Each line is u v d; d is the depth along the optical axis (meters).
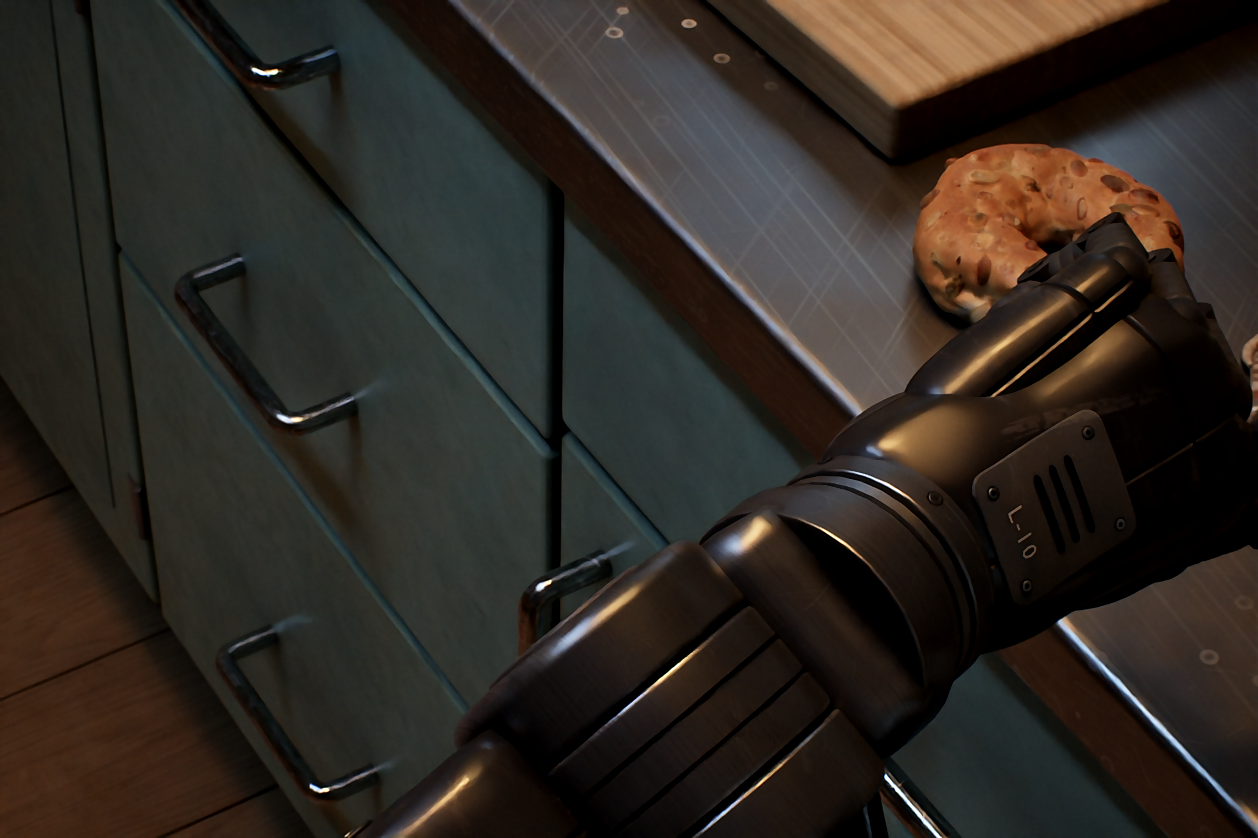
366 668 1.506
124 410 1.735
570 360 1.140
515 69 1.039
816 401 0.932
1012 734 0.944
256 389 1.376
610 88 1.029
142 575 1.840
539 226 1.120
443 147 1.173
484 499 1.274
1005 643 0.703
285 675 1.641
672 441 1.087
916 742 1.005
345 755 1.597
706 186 0.992
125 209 1.585
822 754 0.618
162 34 1.426
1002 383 0.700
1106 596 0.729
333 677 1.562
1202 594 0.864
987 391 0.698
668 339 1.059
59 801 1.855
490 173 1.142
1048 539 0.695
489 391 1.226
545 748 0.614
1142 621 0.856
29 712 1.907
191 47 1.395
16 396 1.966
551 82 1.030
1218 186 1.000
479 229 1.171
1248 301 0.958
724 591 0.631
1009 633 0.700
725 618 0.632
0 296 1.900
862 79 0.996
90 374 1.769
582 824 0.616
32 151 1.706
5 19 1.659
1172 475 0.713
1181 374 0.712
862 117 1.004
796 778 0.612
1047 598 0.700
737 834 0.607
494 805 0.603
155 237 1.555
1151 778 0.837
